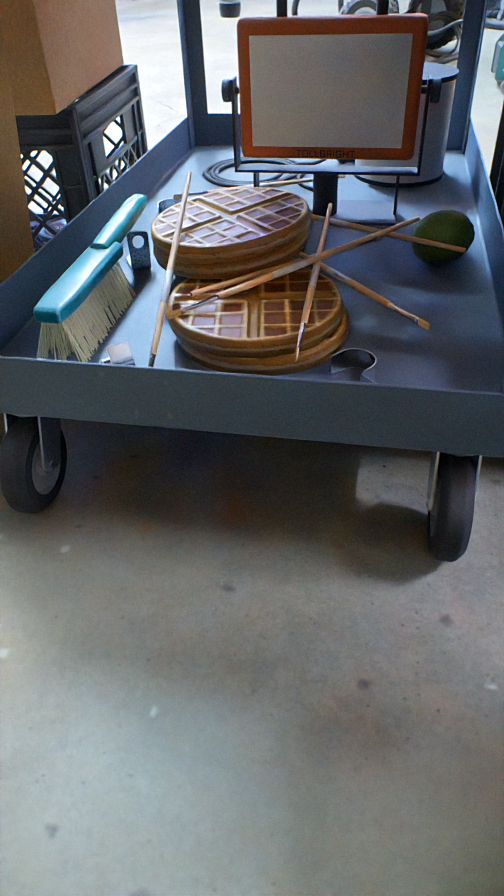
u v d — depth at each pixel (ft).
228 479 2.259
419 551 1.975
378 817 1.398
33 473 2.054
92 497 2.212
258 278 2.091
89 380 1.742
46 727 1.581
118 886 1.315
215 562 1.969
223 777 1.475
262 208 2.325
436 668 1.668
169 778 1.477
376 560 1.954
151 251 2.746
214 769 1.489
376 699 1.608
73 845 1.376
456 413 1.594
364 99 2.654
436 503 1.866
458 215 2.412
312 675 1.665
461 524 1.736
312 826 1.389
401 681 1.644
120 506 2.173
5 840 1.388
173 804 1.433
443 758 1.491
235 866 1.335
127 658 1.722
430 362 1.996
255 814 1.411
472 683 1.633
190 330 1.955
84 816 1.420
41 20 2.471
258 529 2.069
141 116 3.647
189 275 2.227
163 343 2.142
